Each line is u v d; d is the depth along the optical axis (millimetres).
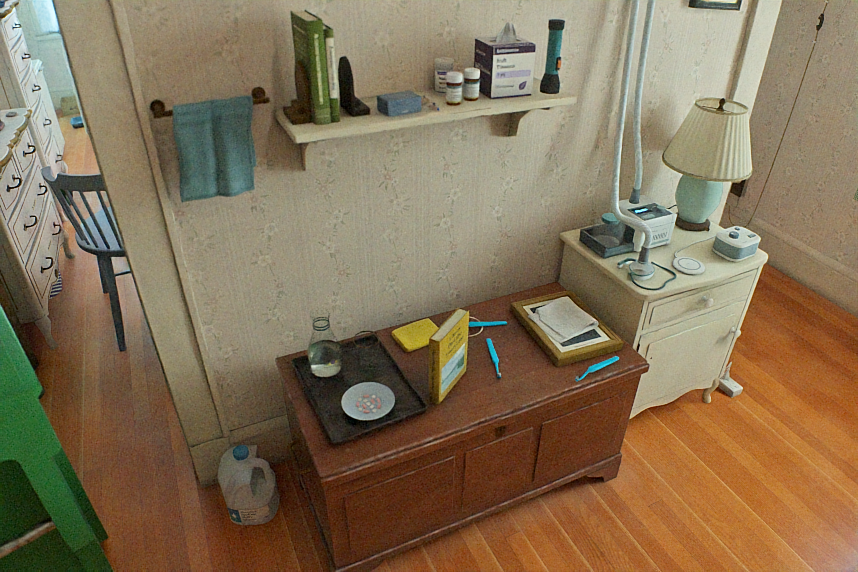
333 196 1574
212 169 1320
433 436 1417
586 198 1972
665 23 1744
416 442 1401
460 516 1654
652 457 1993
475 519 1681
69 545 1376
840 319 2643
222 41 1268
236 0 1239
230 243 1516
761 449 2018
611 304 1829
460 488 1582
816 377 2322
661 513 1810
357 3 1348
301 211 1556
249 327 1669
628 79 1693
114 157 1276
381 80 1467
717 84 1963
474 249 1877
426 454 1444
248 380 1761
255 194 1479
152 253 1422
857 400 2213
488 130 1674
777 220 2948
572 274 1983
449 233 1802
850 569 1641
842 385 2282
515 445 1579
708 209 1920
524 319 1759
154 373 2314
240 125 1302
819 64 2563
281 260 1605
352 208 1617
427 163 1645
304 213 1563
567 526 1774
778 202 2920
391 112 1336
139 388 2243
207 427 1762
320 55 1217
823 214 2716
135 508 1803
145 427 2080
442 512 1596
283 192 1508
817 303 2747
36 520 1404
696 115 1794
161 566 1647
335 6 1331
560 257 2062
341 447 1385
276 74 1353
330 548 1546
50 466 1262
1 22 2781
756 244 1816
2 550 1282
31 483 1246
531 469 1686
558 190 1901
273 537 1734
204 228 1466
